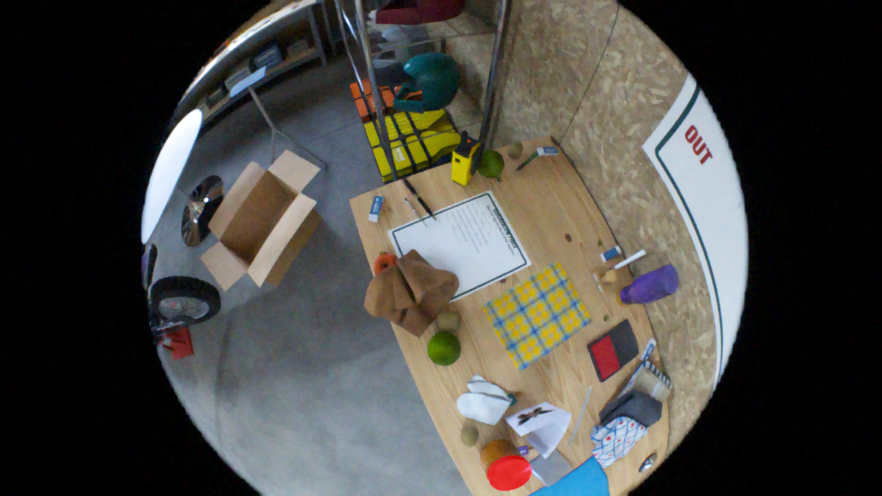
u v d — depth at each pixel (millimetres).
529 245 704
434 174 761
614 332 634
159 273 1559
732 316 286
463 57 1126
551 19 520
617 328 637
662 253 548
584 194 753
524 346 627
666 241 523
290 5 1446
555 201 743
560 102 706
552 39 575
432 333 639
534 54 687
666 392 529
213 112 1831
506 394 597
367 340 1506
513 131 1051
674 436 472
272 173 1428
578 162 760
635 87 422
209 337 1447
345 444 1309
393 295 609
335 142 1900
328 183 1794
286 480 1157
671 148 395
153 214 937
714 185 306
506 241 705
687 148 349
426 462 1293
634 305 657
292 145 1903
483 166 705
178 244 1653
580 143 713
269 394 1372
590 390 587
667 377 582
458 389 601
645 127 458
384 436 1339
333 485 1197
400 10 665
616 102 506
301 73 2206
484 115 1157
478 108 1215
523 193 748
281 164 1450
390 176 1517
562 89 667
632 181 576
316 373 1436
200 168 1887
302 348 1477
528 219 725
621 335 631
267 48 1717
